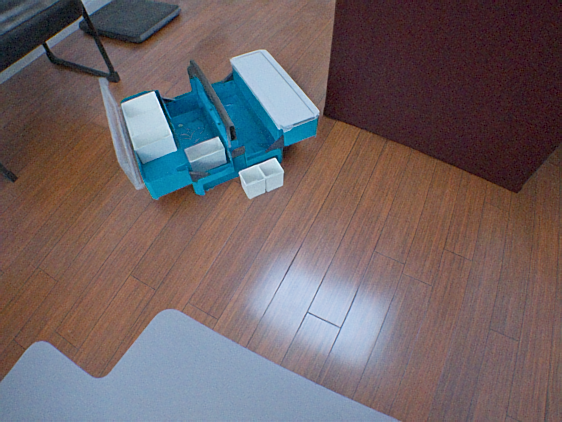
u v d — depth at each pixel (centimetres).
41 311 83.7
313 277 89.8
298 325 83.2
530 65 71.0
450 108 92.6
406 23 79.3
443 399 72.6
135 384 75.0
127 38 147.3
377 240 95.2
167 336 81.5
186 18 160.8
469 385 73.9
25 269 90.1
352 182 105.6
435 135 103.0
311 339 81.3
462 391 73.3
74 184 106.2
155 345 80.2
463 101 88.5
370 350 79.6
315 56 140.6
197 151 106.6
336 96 110.7
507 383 73.5
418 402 72.6
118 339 80.6
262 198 102.7
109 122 121.1
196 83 110.1
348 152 111.9
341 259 92.3
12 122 123.6
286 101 103.1
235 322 83.6
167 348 79.9
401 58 88.2
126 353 78.9
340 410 72.4
